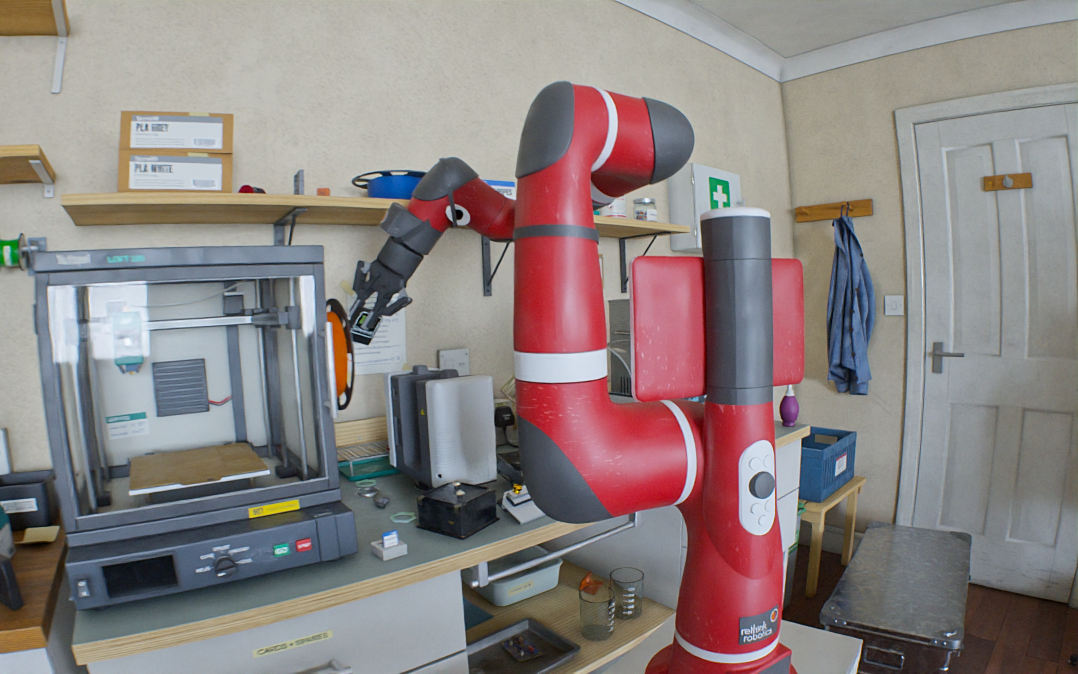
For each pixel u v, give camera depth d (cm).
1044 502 167.2
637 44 185.7
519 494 90.3
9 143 82.3
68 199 75.0
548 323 59.4
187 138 87.0
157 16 97.5
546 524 86.8
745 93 229.0
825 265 243.0
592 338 60.4
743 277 58.5
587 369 60.3
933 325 204.4
